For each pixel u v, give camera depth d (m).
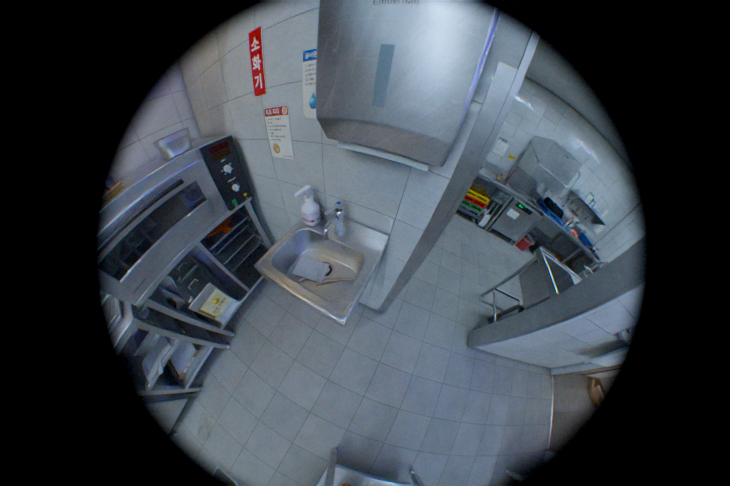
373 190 0.471
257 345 0.929
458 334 1.214
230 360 0.787
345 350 1.051
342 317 0.415
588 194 1.123
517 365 0.992
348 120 0.228
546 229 1.707
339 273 0.639
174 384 0.394
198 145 0.366
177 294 0.741
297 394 0.777
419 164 0.289
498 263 1.883
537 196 1.873
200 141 0.436
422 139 0.213
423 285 1.509
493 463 0.402
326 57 0.140
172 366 0.444
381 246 0.600
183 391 0.392
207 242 0.658
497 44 0.085
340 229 0.589
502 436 0.557
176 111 0.311
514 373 0.941
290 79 0.259
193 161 0.351
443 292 1.484
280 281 0.449
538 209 1.612
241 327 0.977
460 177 0.327
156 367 0.267
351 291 0.471
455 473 0.411
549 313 0.519
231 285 0.998
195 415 0.396
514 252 2.133
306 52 0.191
